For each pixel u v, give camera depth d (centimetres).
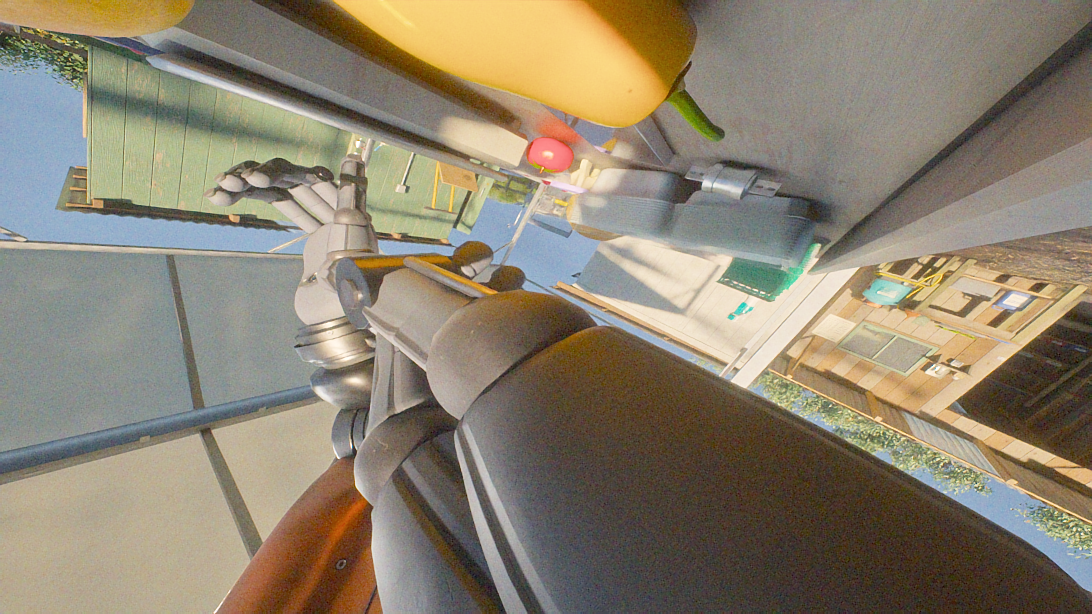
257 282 213.3
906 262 406.3
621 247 464.6
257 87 20.6
